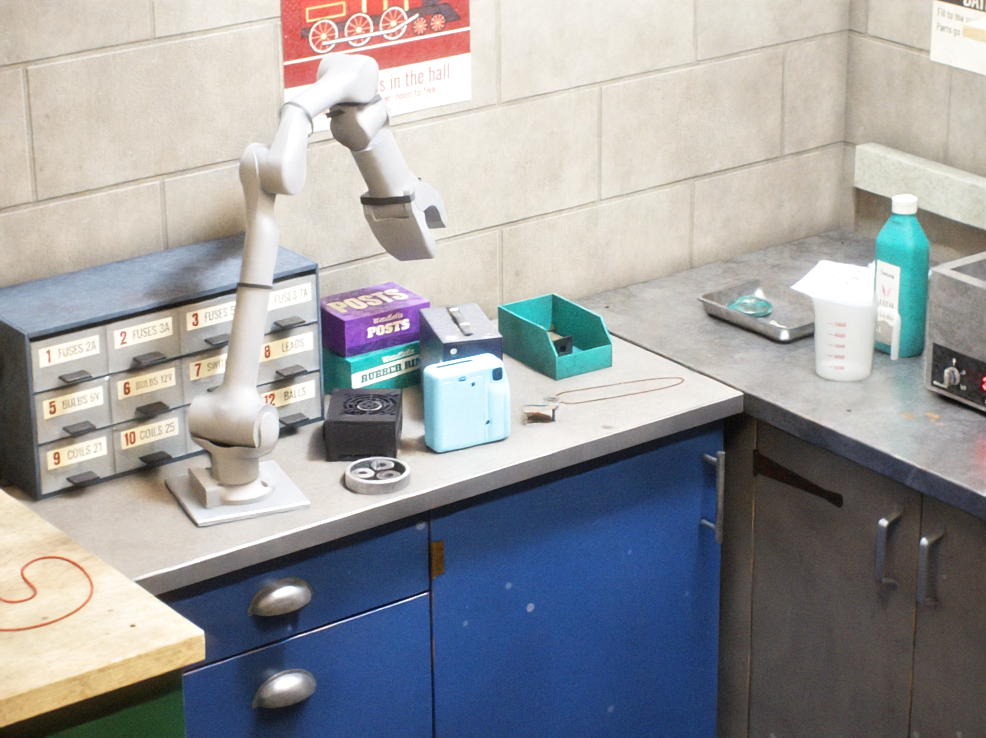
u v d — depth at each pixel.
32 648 3.109
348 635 3.651
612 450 3.815
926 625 3.799
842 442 3.801
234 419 3.531
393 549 3.654
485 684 3.838
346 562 3.609
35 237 3.695
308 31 3.867
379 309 3.924
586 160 4.270
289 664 3.602
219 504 3.557
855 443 3.779
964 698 3.769
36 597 3.235
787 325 4.204
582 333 4.093
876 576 3.808
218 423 3.541
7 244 3.672
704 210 4.462
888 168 4.482
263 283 3.545
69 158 3.690
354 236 4.032
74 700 3.060
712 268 4.470
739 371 4.024
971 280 3.810
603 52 4.223
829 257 4.517
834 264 4.456
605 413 3.873
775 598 4.068
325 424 3.695
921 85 4.429
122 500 3.600
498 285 4.235
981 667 3.725
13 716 3.015
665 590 4.008
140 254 3.808
